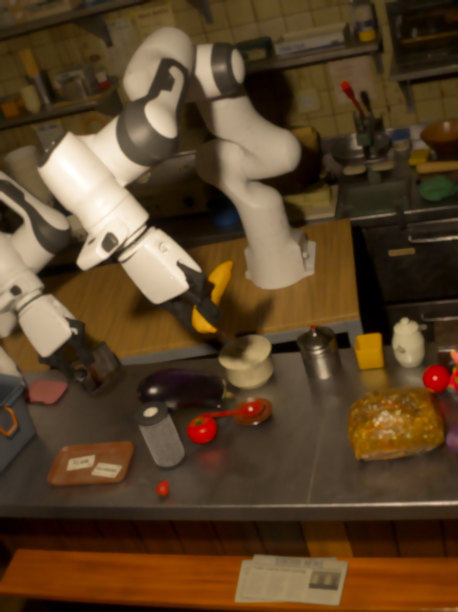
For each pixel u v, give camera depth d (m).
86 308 2.084
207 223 2.654
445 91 2.659
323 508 1.267
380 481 1.273
